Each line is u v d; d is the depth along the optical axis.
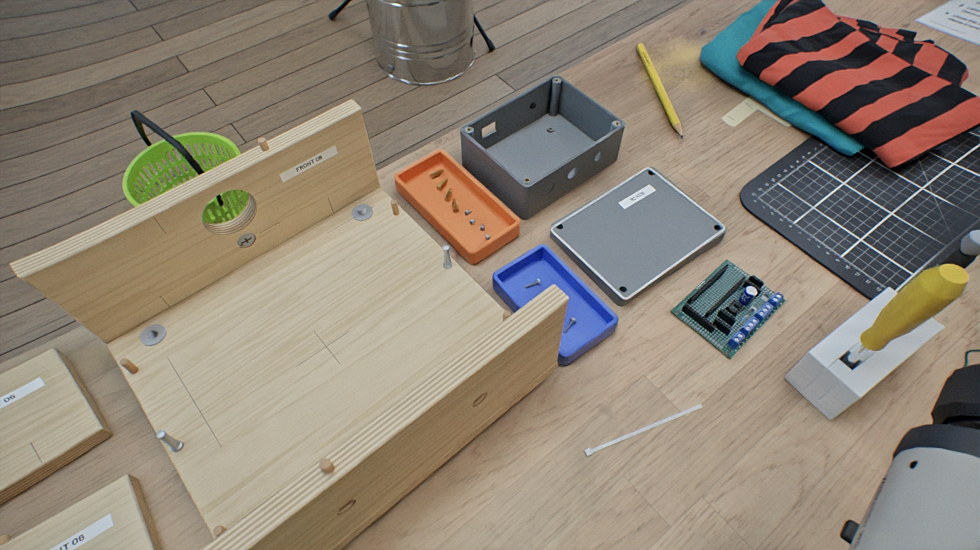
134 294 0.435
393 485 0.369
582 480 0.422
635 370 0.470
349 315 0.462
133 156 1.868
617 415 0.449
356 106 0.466
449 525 0.405
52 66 2.103
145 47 2.182
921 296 0.345
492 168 0.549
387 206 0.526
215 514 0.379
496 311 0.465
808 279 0.520
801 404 0.455
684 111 0.644
